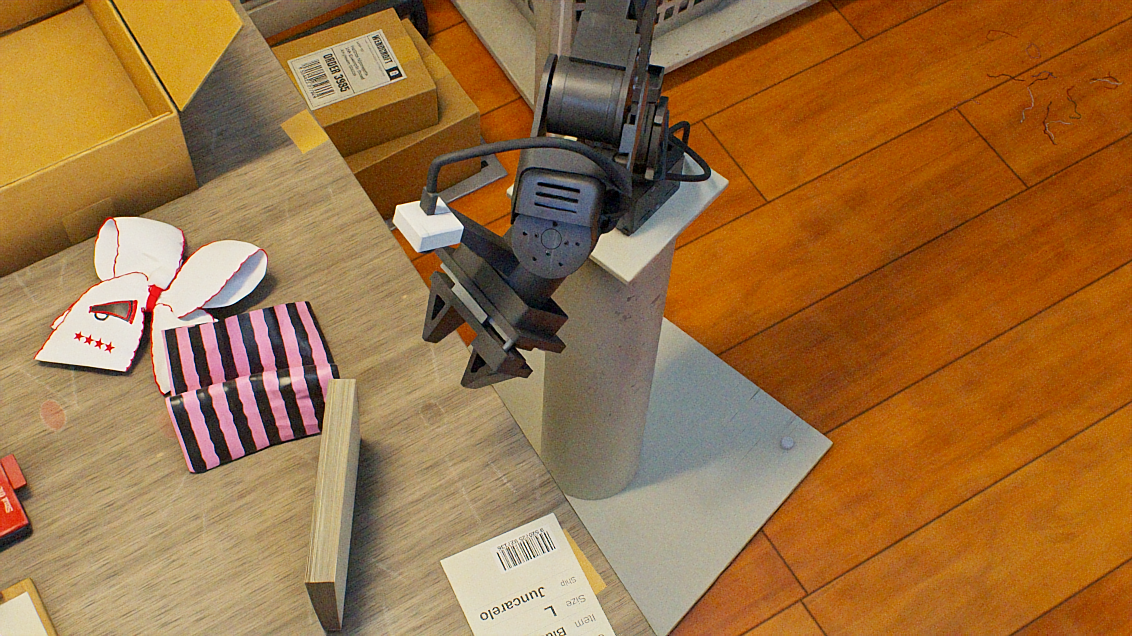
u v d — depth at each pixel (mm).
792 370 2458
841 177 2643
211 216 1517
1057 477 2377
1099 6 2845
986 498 2357
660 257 1808
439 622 1321
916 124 2702
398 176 2495
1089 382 2460
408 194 2550
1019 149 2681
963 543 2320
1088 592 2287
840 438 2401
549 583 1338
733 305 2514
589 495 2310
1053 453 2397
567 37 2411
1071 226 2605
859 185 2636
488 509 1373
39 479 1376
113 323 1426
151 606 1321
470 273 1208
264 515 1365
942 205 2620
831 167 2653
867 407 2429
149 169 1471
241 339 1413
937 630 2253
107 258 1470
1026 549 2318
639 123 1176
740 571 2290
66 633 1308
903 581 2289
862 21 2814
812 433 2389
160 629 1312
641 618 1327
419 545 1354
